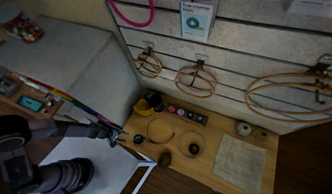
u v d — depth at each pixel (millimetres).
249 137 836
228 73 546
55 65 584
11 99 1195
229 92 652
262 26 353
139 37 577
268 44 383
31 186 571
